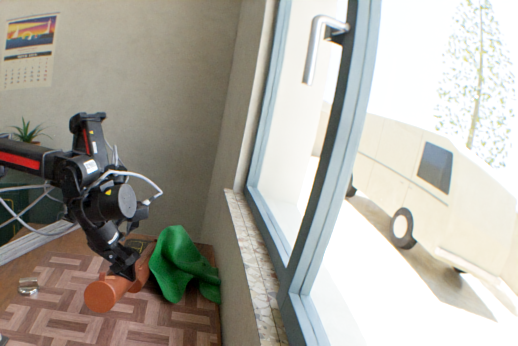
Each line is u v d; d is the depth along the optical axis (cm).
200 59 129.5
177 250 99.5
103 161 90.4
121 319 84.8
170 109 149.1
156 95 144.5
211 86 138.9
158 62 132.3
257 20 71.4
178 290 95.5
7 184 129.6
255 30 74.8
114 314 86.0
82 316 83.9
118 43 125.6
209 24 115.4
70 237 116.1
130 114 152.1
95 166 56.4
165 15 113.7
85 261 104.1
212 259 115.1
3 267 97.2
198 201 181.0
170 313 89.0
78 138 95.7
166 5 109.5
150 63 132.9
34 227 120.3
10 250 99.5
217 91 140.3
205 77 135.9
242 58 98.6
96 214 57.0
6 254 97.7
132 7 110.9
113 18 115.5
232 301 82.4
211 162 166.0
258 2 68.5
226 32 117.5
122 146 163.9
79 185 54.8
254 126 86.5
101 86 142.1
